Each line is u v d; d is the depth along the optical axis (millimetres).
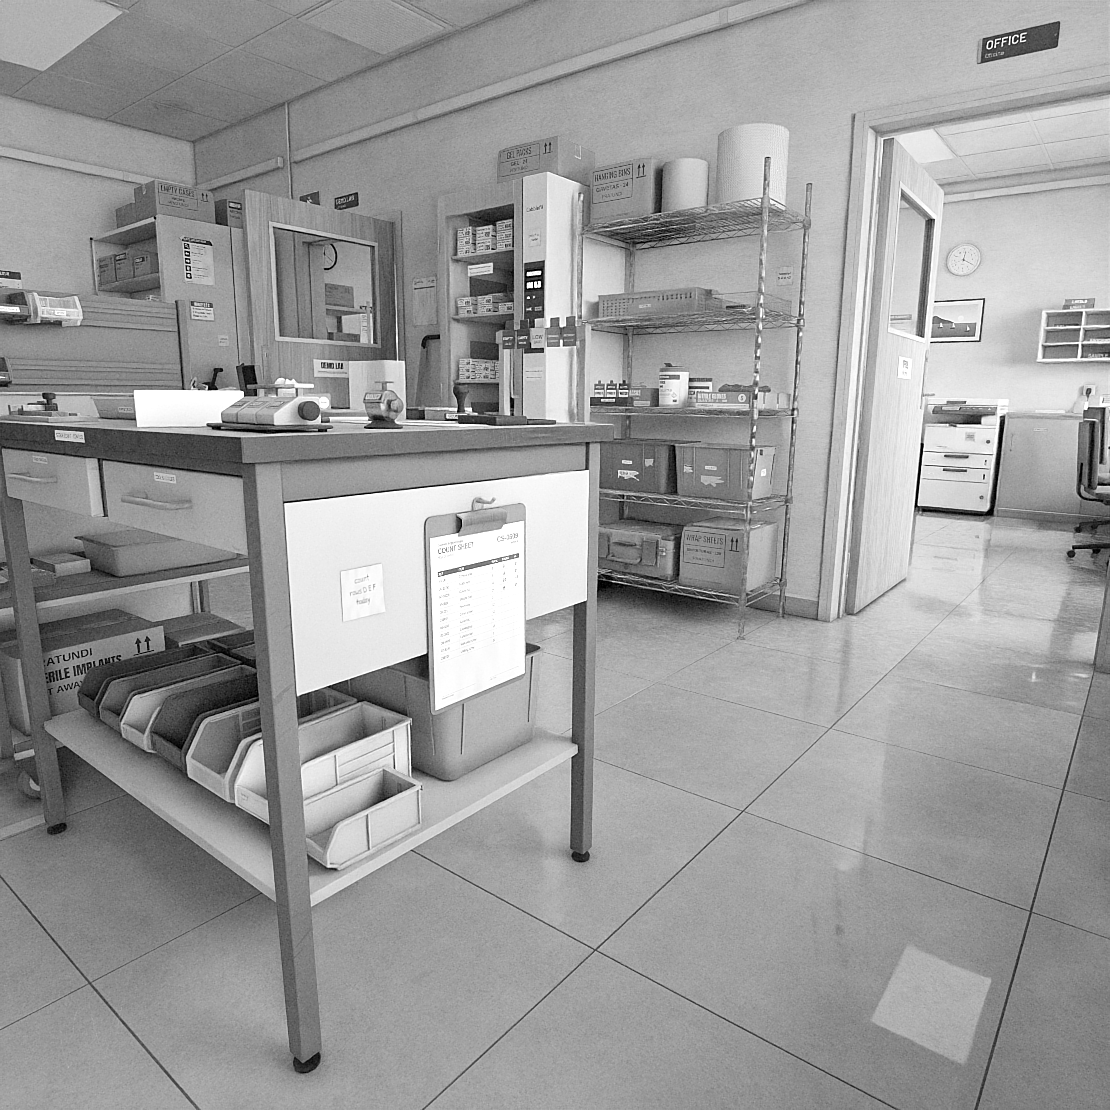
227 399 1170
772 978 1289
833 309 3205
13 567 1555
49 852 1618
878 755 2121
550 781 1964
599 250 3557
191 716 1500
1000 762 2080
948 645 3098
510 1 3877
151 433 1011
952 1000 1238
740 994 1254
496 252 3525
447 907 1467
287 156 5294
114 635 1972
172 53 4460
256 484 913
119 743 1541
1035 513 6514
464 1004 1228
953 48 2782
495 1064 1115
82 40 4248
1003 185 6709
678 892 1520
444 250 3639
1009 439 6559
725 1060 1124
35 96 5073
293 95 5111
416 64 4443
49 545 2178
